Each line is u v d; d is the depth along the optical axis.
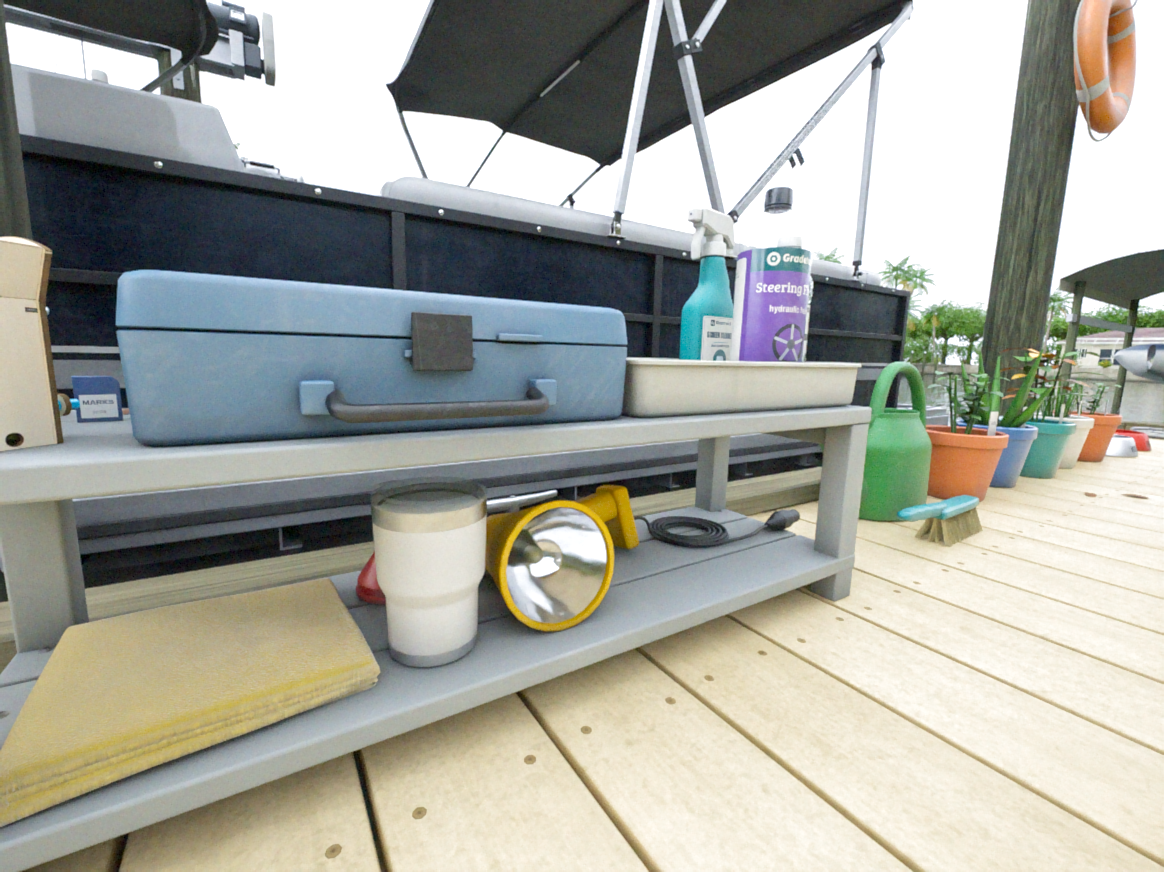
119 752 0.280
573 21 2.682
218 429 0.278
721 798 0.345
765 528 0.726
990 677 0.485
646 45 1.521
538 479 1.497
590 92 3.395
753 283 0.556
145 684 0.330
